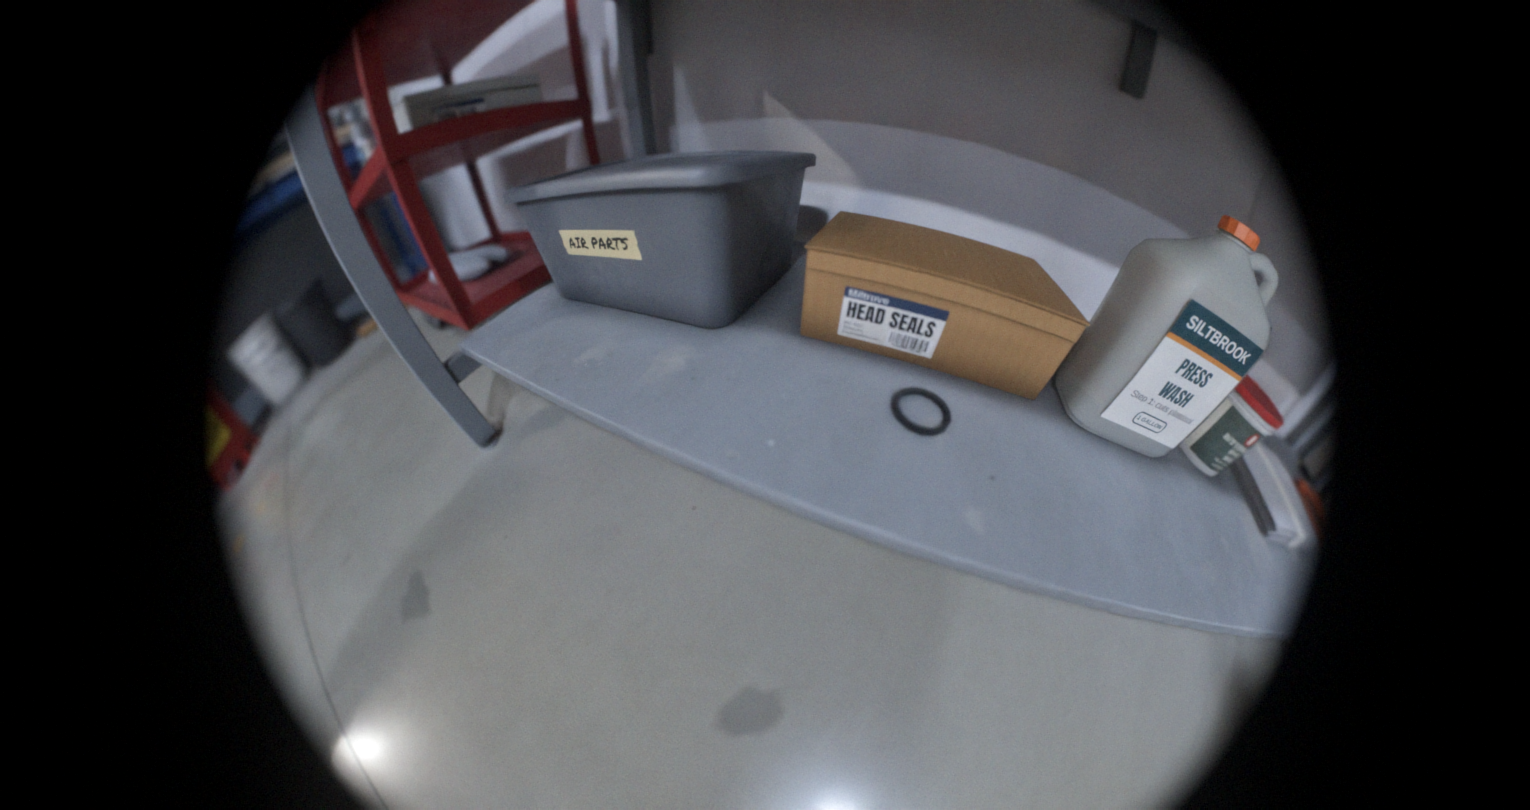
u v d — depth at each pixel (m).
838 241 0.302
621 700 0.257
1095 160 0.321
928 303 0.284
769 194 0.327
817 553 0.387
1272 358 0.247
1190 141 0.188
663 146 0.636
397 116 0.235
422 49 0.272
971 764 0.202
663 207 0.265
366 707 0.152
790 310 0.411
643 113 0.511
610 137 0.653
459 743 0.178
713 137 0.586
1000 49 0.279
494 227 0.932
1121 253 0.391
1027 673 0.260
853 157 0.522
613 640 0.302
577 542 0.381
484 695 0.227
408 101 0.214
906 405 0.293
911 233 0.350
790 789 0.204
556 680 0.260
